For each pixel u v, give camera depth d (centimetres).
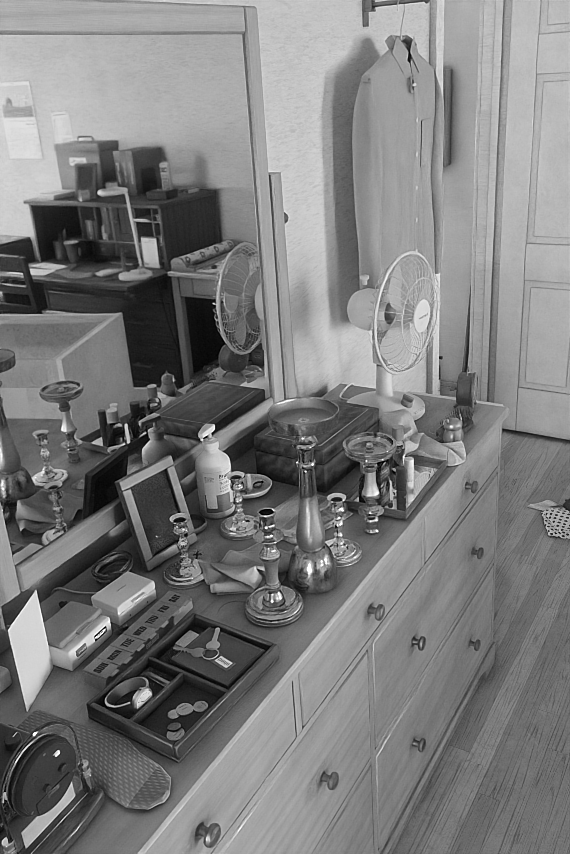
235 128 167.8
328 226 223.4
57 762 95.0
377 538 157.5
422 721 192.0
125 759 109.1
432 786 204.7
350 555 150.6
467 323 393.1
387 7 233.6
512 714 225.1
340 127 220.7
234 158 169.0
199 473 164.7
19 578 134.7
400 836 192.3
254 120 171.8
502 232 358.2
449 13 354.0
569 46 318.1
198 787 106.1
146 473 151.3
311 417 133.9
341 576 146.5
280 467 179.5
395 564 160.5
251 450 197.5
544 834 190.6
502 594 274.9
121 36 136.7
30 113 123.1
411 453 184.3
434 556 181.6
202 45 154.9
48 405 135.0
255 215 178.9
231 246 172.8
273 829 130.7
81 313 138.2
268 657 124.2
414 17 249.9
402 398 208.9
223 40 160.1
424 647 175.7
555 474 350.1
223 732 113.9
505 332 374.3
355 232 238.0
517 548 299.7
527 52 326.7
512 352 376.1
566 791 201.1
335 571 142.8
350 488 176.7
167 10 144.1
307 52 200.7
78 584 149.5
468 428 199.1
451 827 193.7
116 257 143.5
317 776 142.8
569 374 366.4
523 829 192.1
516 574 284.9
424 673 188.3
